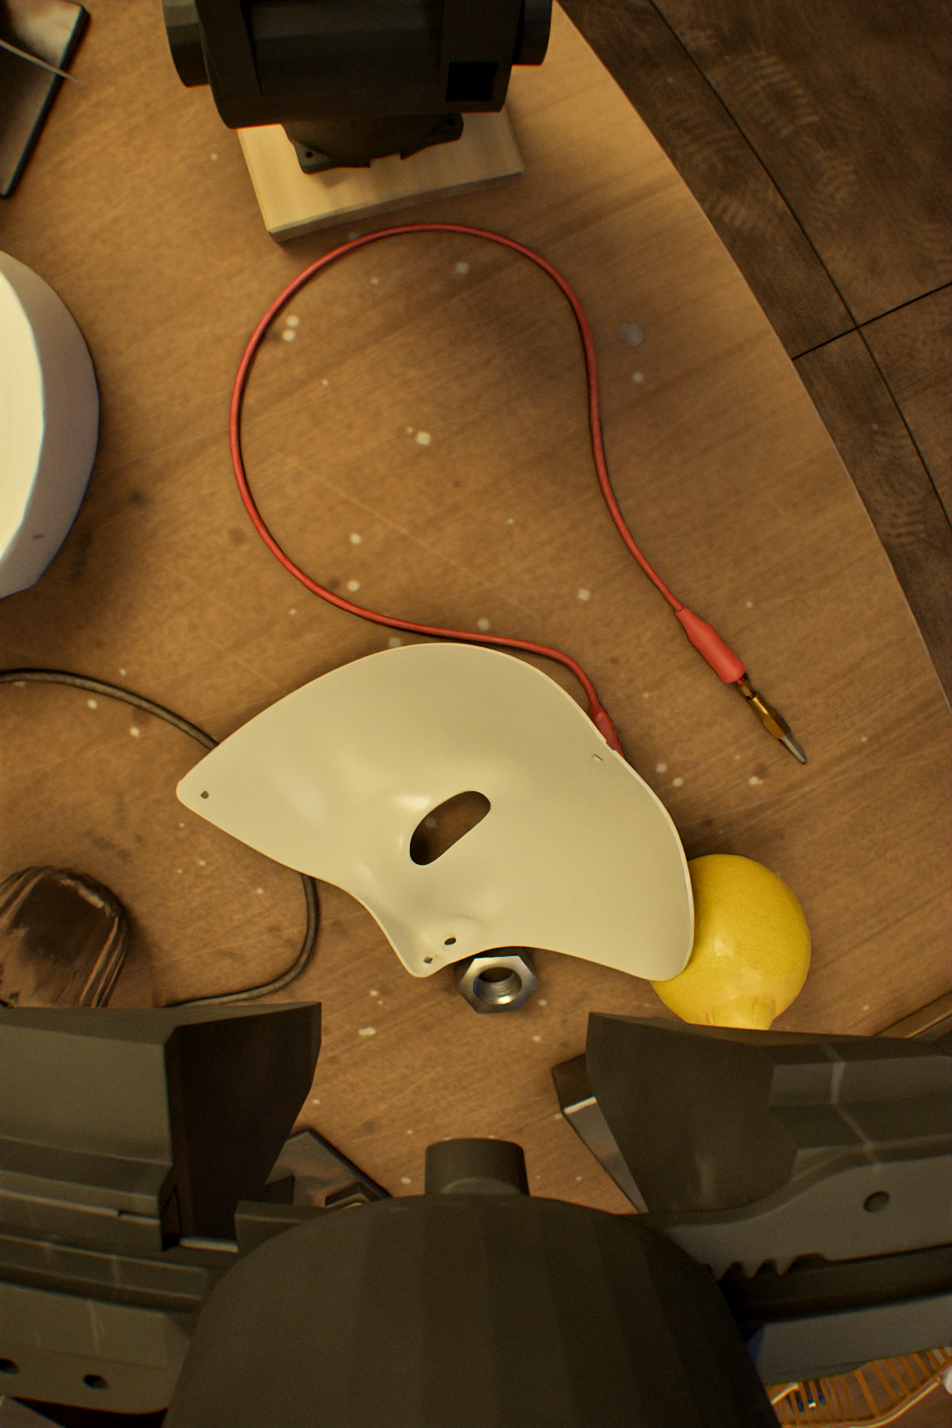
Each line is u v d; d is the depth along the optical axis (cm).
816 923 39.0
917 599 129.2
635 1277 6.5
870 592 33.8
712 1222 8.5
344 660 32.5
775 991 30.1
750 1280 8.9
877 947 40.0
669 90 99.4
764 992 30.0
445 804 34.9
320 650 32.3
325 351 28.6
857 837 37.6
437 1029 38.7
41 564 28.8
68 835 33.6
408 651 29.7
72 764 32.7
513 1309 5.7
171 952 36.0
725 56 97.8
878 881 38.6
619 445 30.8
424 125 22.6
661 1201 12.7
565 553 32.0
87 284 26.7
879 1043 10.4
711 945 30.3
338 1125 40.2
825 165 104.8
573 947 34.0
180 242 26.6
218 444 29.3
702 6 94.8
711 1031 12.6
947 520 125.7
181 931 35.7
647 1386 5.0
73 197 25.4
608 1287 6.2
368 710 32.6
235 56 13.3
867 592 33.7
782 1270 8.7
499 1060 39.7
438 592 32.0
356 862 33.9
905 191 106.8
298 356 28.6
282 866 35.1
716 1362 5.7
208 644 31.7
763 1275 8.9
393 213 27.1
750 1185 10.0
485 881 34.5
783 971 30.2
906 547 126.1
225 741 31.6
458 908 34.9
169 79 24.2
